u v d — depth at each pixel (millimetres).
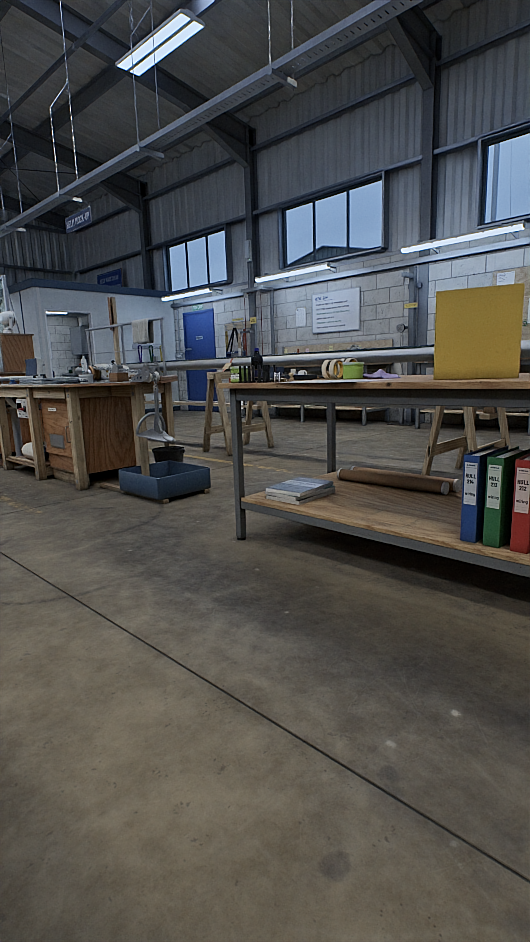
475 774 1083
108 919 821
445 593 1935
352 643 1610
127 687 1425
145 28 7039
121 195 10946
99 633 1728
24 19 7062
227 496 3532
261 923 807
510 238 6234
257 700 1350
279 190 8808
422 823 972
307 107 8122
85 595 2029
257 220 9210
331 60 7122
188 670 1503
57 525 2990
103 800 1051
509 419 6587
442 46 6607
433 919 804
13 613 1896
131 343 10410
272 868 895
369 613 1800
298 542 2555
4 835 978
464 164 6633
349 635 1658
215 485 3881
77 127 9655
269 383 2241
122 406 4132
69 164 10036
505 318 1757
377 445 5521
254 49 7281
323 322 8344
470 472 1777
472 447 3412
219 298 9878
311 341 8598
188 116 4298
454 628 1679
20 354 5452
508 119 6200
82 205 13269
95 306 9770
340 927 797
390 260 7375
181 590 2044
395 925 797
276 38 7044
